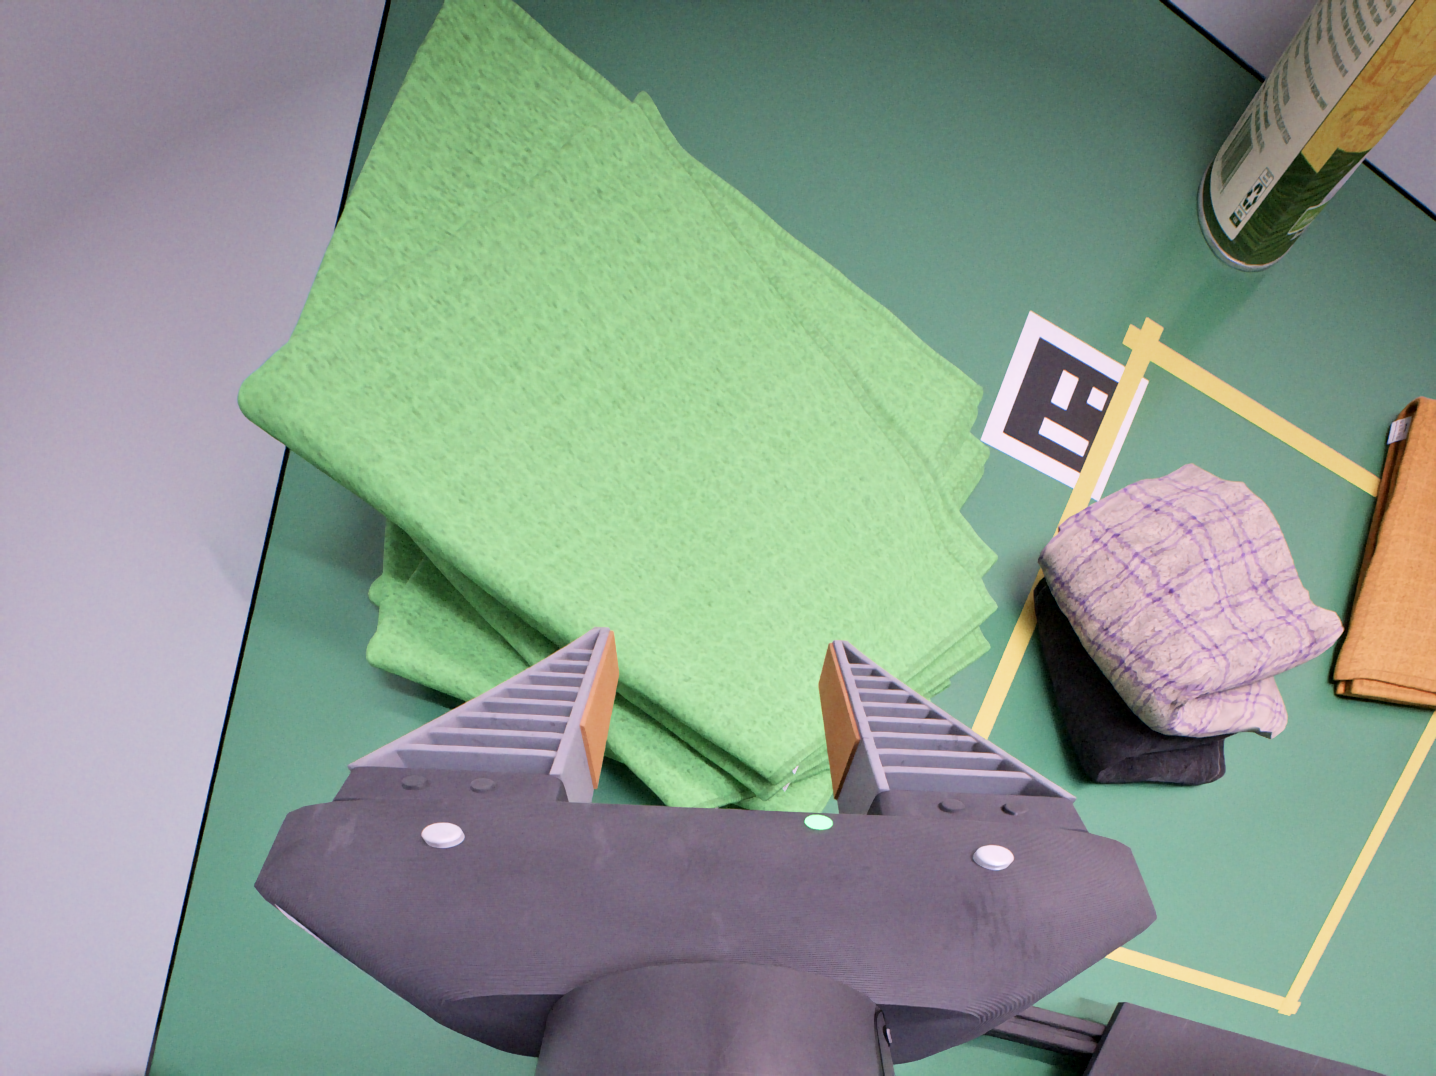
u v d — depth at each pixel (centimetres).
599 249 17.7
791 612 21.3
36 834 19.5
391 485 17.6
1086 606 27.1
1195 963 37.1
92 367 16.7
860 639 22.4
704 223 18.3
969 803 8.5
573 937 5.9
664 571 20.4
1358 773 36.2
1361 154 25.0
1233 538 25.0
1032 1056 36.4
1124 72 25.8
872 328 20.8
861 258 25.6
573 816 6.9
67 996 22.5
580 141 17.0
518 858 6.5
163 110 16.3
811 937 6.0
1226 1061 34.9
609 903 6.1
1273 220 26.7
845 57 23.9
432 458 17.8
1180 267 28.0
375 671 25.7
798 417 20.1
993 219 26.1
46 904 20.6
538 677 10.5
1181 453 29.9
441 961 5.7
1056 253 26.9
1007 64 25.0
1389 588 32.2
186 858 25.6
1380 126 24.1
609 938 5.9
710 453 19.7
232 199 18.7
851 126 24.5
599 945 5.8
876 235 25.5
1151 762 31.8
